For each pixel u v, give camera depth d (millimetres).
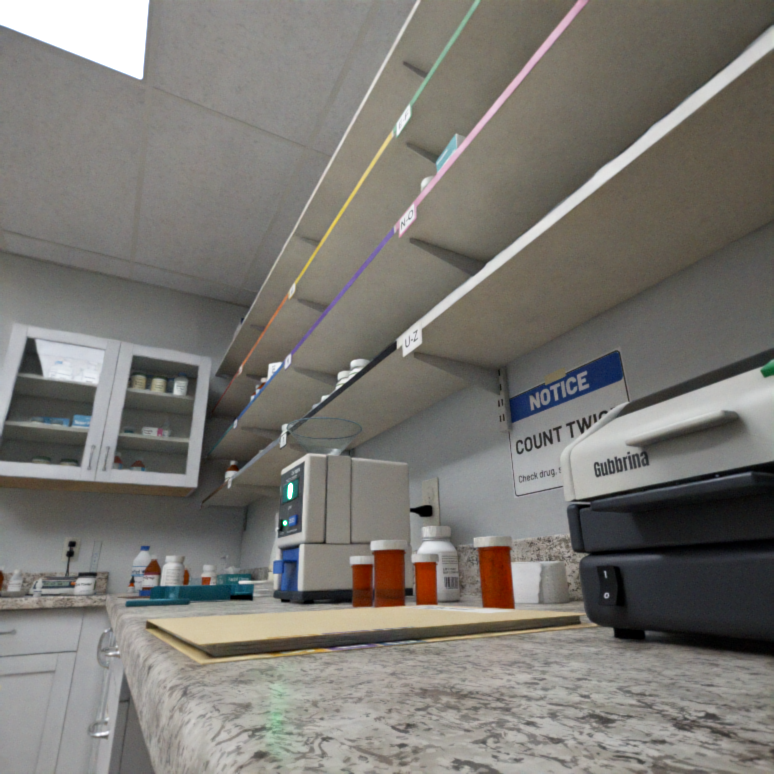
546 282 730
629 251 664
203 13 1609
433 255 1053
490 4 860
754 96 451
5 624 1800
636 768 100
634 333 778
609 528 307
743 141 498
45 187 2297
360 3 1591
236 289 3129
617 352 799
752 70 428
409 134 1109
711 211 594
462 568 1022
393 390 1136
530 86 722
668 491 242
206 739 135
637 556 289
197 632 310
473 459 1086
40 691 1794
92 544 2505
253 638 270
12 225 2534
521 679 189
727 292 662
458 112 1059
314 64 1776
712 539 250
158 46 1705
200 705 165
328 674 208
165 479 2457
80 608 1918
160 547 2643
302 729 131
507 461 989
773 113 468
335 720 139
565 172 877
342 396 1166
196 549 2722
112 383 2481
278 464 1829
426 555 694
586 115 769
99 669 1887
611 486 310
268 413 2099
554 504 867
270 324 1914
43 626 1849
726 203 581
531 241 642
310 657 255
